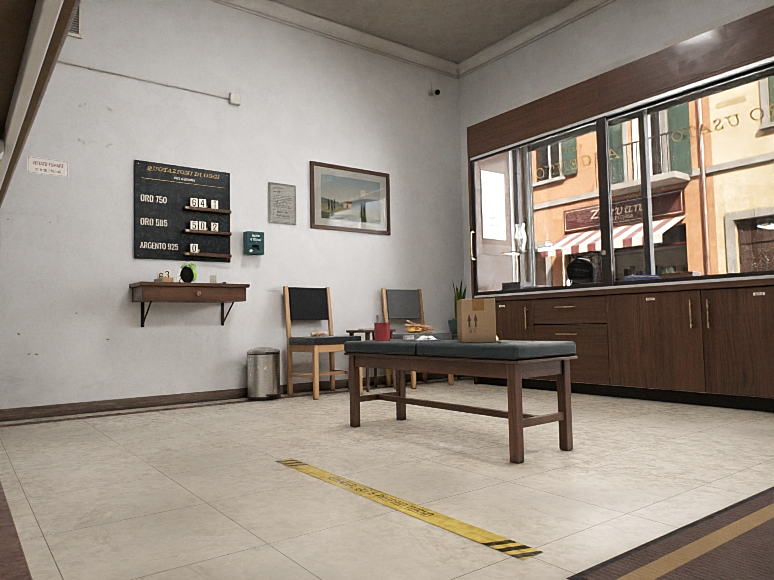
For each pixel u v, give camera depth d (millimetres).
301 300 4776
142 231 4141
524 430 2942
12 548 1490
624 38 4617
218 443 2776
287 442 2765
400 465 2273
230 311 4509
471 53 5798
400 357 2803
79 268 3905
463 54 5816
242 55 4698
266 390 4344
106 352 3972
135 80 4193
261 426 3220
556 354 2397
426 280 5708
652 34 4431
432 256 5773
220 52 4588
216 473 2209
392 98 5593
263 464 2336
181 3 4427
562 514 1662
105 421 3509
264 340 4662
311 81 5067
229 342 4489
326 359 4988
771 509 1655
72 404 3822
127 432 3121
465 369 2496
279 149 4844
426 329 5150
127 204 4110
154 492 1971
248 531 1577
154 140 4247
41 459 2511
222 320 4461
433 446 2608
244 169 4649
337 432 2994
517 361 2246
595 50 4826
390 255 5464
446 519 1637
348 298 5158
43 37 734
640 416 3287
